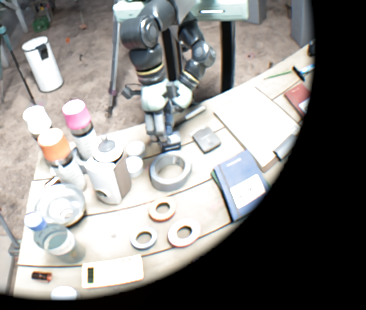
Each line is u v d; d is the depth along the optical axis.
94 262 0.330
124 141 0.694
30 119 0.605
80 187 0.547
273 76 0.584
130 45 0.418
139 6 0.913
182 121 0.651
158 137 0.447
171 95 0.415
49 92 2.760
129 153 0.600
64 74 3.070
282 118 0.413
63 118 2.197
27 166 1.711
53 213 0.486
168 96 0.421
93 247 0.374
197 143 0.541
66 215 0.494
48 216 0.474
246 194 0.293
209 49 0.507
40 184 0.630
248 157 0.381
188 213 0.362
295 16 1.460
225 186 0.353
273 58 1.572
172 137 0.575
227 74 0.974
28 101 2.717
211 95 1.659
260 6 2.152
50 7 6.574
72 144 0.767
